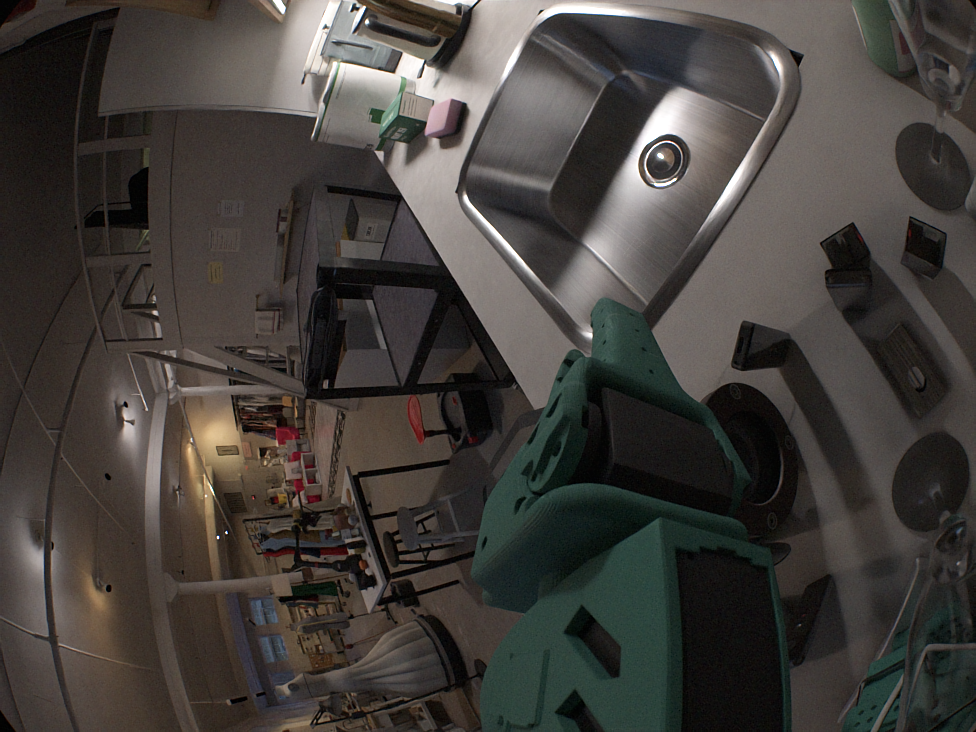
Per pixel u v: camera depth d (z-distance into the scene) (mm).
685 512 55
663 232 461
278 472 13508
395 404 3506
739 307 237
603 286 486
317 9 832
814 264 184
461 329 2347
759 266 220
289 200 2432
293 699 9676
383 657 2510
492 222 520
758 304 224
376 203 2808
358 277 971
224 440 10843
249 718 5624
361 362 2103
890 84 90
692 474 61
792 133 176
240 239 2439
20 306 1347
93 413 3134
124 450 4163
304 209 2550
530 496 67
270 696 9225
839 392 174
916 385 123
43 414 1818
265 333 3085
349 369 2155
